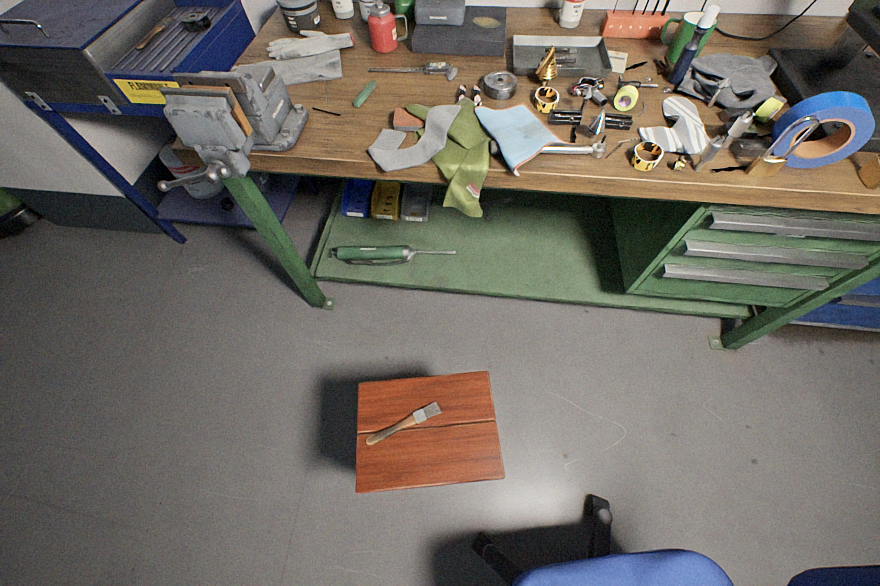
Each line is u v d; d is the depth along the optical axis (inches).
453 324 58.74
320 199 73.96
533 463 47.98
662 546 43.07
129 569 43.05
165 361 56.53
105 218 67.52
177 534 44.76
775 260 35.97
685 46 32.53
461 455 32.70
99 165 52.41
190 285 63.78
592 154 29.87
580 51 38.49
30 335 59.39
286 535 44.46
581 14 42.94
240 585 42.05
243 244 68.30
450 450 32.94
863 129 25.22
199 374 55.32
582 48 38.79
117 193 60.53
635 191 29.56
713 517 44.45
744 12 42.69
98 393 54.14
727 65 35.58
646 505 45.25
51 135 50.90
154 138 65.77
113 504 46.59
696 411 50.93
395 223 60.96
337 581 42.04
